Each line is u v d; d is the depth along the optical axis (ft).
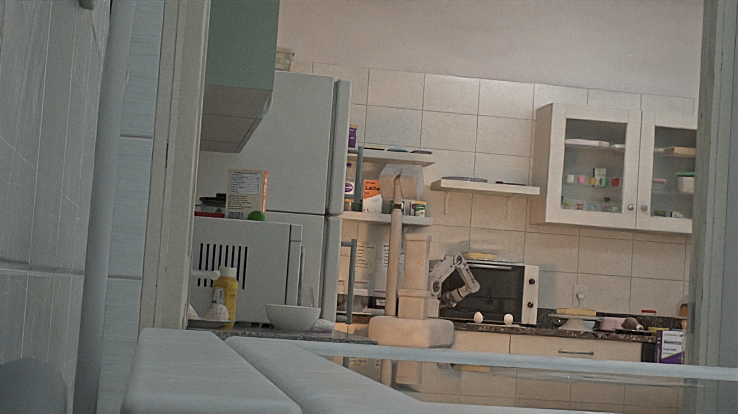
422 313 20.581
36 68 2.281
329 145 16.124
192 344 2.575
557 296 24.551
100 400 6.429
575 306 24.567
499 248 24.437
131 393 1.400
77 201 3.709
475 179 23.587
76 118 3.397
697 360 7.201
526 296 23.115
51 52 2.542
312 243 15.958
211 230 11.612
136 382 1.543
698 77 25.177
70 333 3.870
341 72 24.173
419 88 24.370
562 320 24.513
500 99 24.584
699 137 7.438
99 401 6.428
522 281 23.111
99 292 2.965
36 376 1.313
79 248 3.986
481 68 24.566
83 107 3.646
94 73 4.048
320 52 24.140
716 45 7.296
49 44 2.487
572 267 24.621
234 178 12.544
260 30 10.461
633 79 24.986
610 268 24.727
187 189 7.048
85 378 2.968
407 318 20.639
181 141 7.058
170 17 6.866
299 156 15.989
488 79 24.570
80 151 3.667
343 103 16.101
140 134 6.522
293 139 15.989
